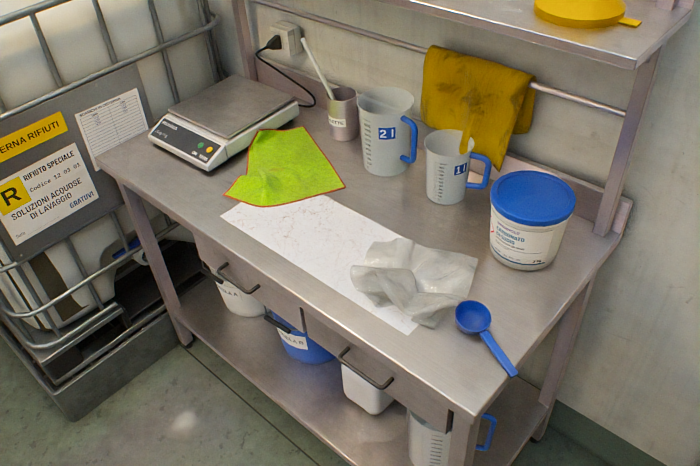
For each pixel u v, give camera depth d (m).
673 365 1.451
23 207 1.602
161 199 1.520
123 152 1.702
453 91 1.390
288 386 1.857
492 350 1.083
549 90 1.222
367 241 1.351
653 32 0.910
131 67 1.673
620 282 1.431
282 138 1.698
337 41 1.663
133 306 2.137
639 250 1.345
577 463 1.843
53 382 1.966
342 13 1.591
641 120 1.124
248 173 1.579
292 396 1.829
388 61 1.570
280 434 1.984
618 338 1.531
